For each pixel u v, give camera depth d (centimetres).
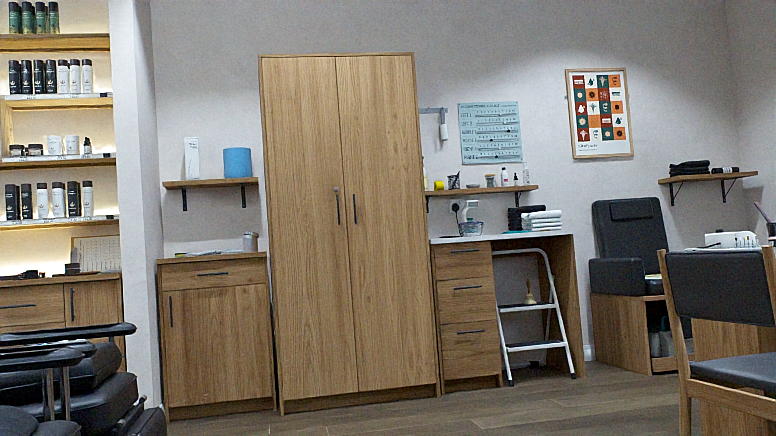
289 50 430.3
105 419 186.1
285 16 431.3
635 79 475.4
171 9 418.1
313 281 365.7
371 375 368.2
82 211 376.9
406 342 373.1
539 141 458.5
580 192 461.6
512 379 409.4
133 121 346.0
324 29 435.6
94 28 384.8
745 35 474.2
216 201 415.4
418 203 379.8
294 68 371.7
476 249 385.1
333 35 436.4
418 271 377.1
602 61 471.5
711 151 483.0
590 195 462.9
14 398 187.0
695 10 488.3
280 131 367.9
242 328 371.5
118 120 344.6
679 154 477.9
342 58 377.2
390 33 443.8
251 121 422.7
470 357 384.5
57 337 229.8
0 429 137.0
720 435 236.6
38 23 361.1
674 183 475.6
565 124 463.0
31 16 361.8
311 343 363.3
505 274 447.5
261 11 428.6
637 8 479.5
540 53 463.0
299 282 364.3
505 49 458.3
